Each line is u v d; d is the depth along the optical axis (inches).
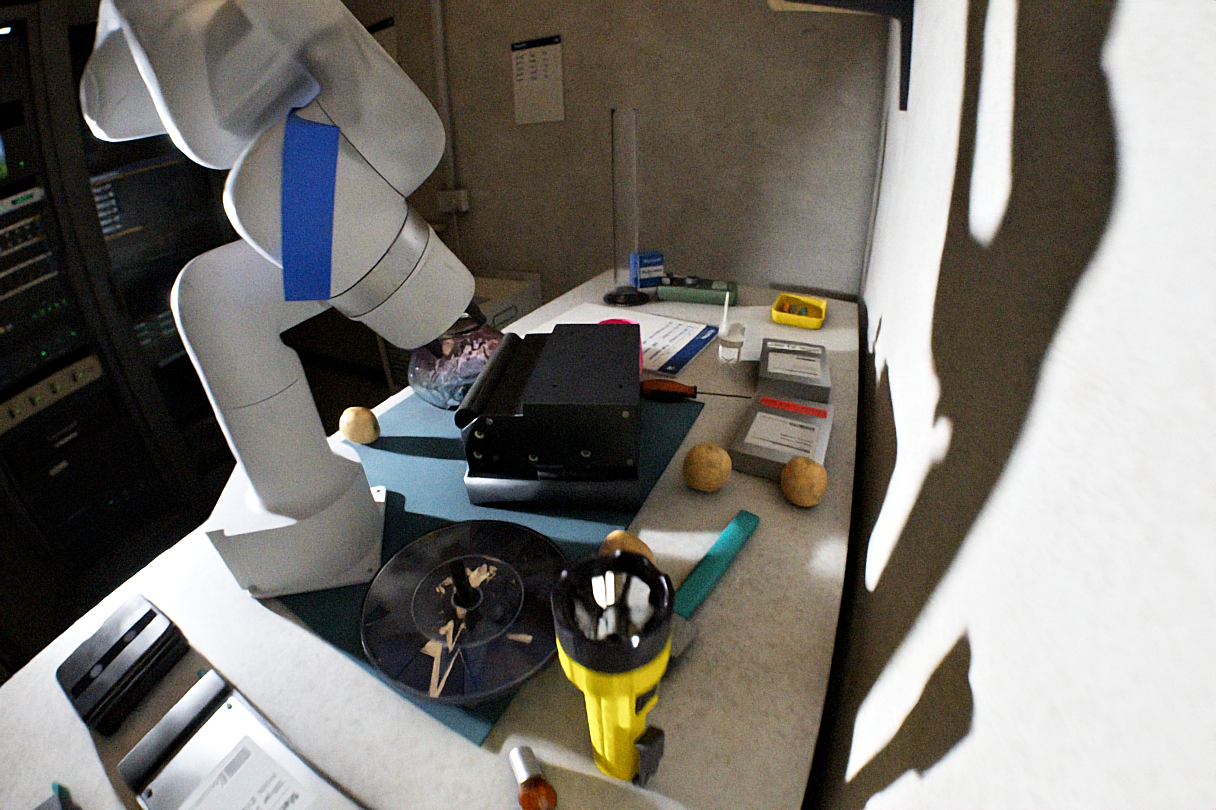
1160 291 2.88
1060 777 2.65
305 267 8.65
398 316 11.17
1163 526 2.49
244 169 7.24
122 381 50.26
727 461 18.12
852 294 54.10
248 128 8.17
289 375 12.88
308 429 13.85
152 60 6.65
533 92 59.02
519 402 17.22
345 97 7.40
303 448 13.71
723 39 46.23
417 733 10.80
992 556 5.94
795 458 17.70
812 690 11.60
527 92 59.36
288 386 12.86
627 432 16.48
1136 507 2.93
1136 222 3.26
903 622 9.36
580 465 17.35
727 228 57.47
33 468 40.63
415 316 11.37
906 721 7.03
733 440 20.35
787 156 49.98
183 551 15.74
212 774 8.05
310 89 8.62
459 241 77.35
